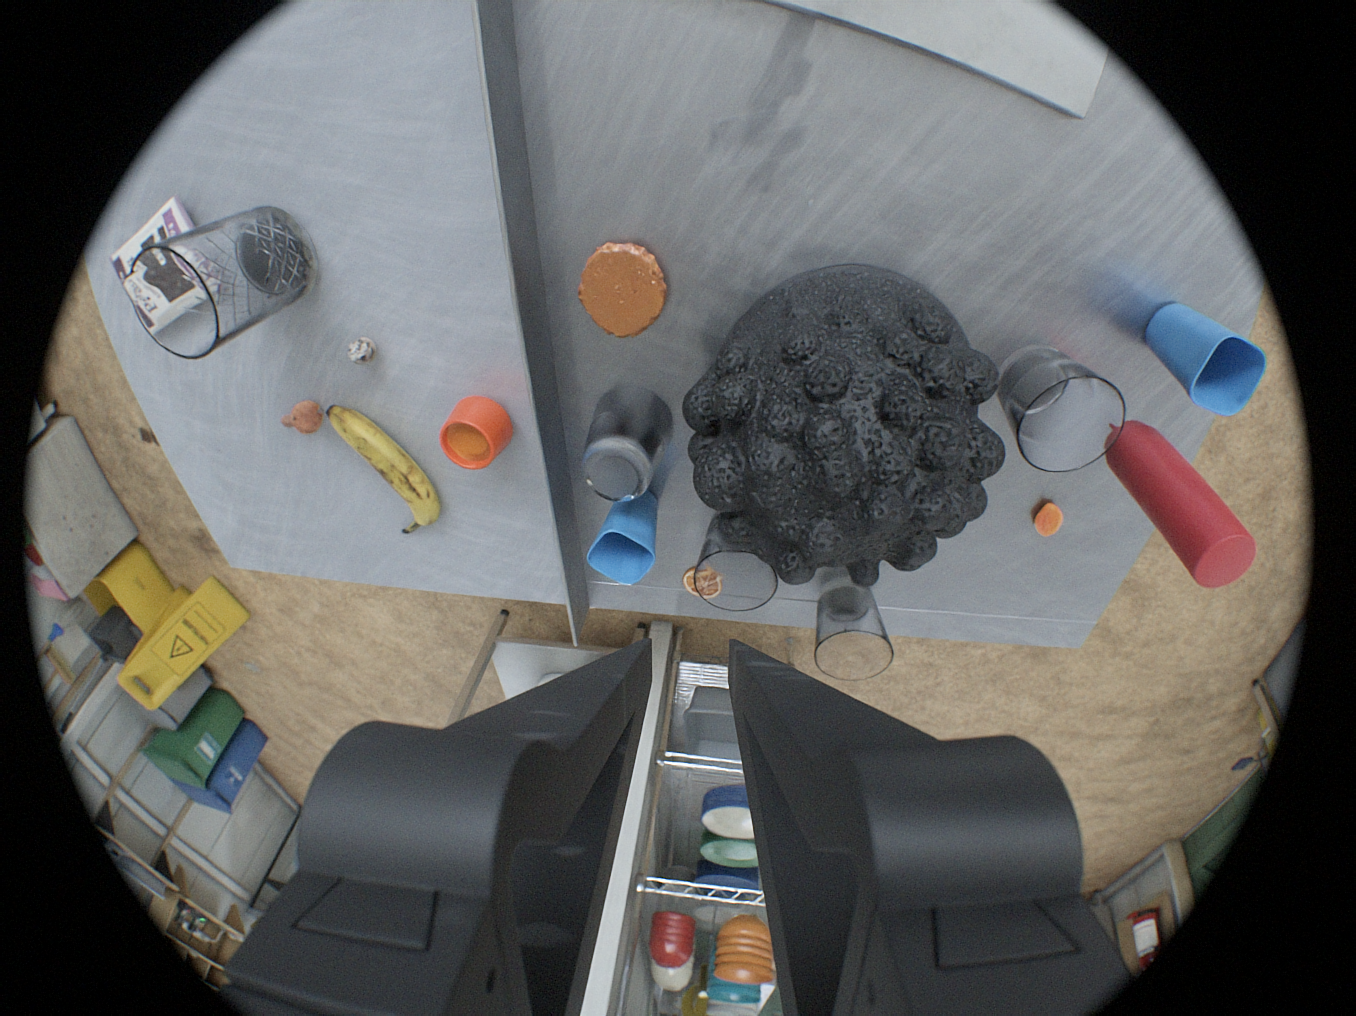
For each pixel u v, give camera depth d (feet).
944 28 1.108
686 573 2.339
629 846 4.919
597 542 1.982
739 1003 5.097
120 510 7.132
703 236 1.535
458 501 2.272
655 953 4.786
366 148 1.477
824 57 1.228
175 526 7.255
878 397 1.202
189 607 7.488
